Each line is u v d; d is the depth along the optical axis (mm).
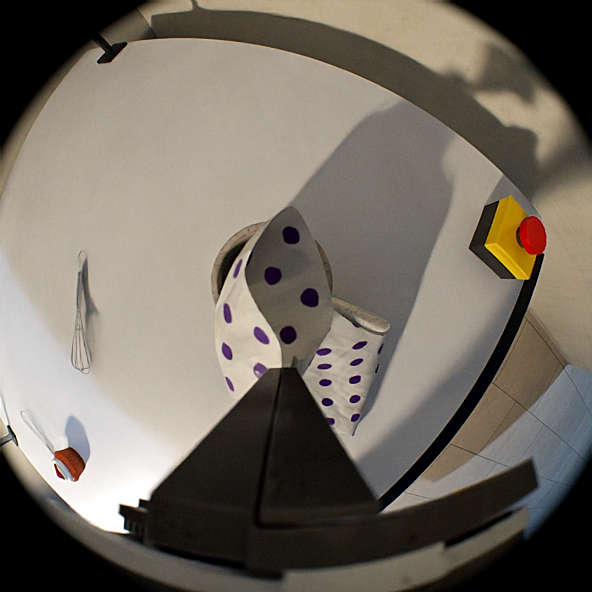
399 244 252
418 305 256
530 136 280
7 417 324
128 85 241
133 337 271
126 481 297
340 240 254
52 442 306
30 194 261
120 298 267
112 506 311
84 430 291
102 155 253
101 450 293
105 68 236
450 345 258
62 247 266
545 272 624
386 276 255
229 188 253
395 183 246
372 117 240
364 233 252
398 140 241
